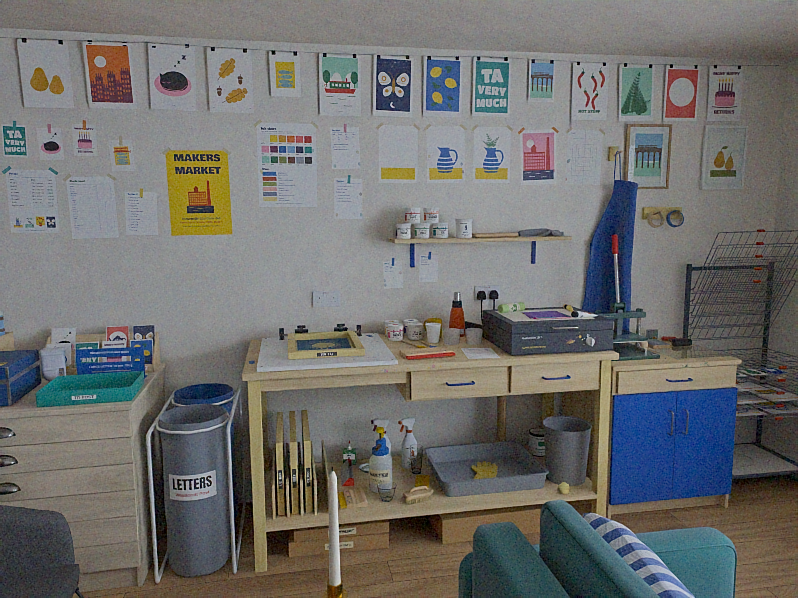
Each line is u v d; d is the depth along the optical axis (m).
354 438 3.402
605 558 1.338
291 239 3.189
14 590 1.936
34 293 2.999
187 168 3.048
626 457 3.061
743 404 3.529
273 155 3.115
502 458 3.367
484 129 3.298
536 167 3.381
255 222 3.144
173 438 2.558
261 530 2.659
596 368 2.839
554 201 3.428
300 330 3.076
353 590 2.547
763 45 3.240
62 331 2.987
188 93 2.992
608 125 3.425
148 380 2.811
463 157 3.298
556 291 3.505
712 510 3.202
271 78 3.051
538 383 2.796
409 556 2.789
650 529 3.014
